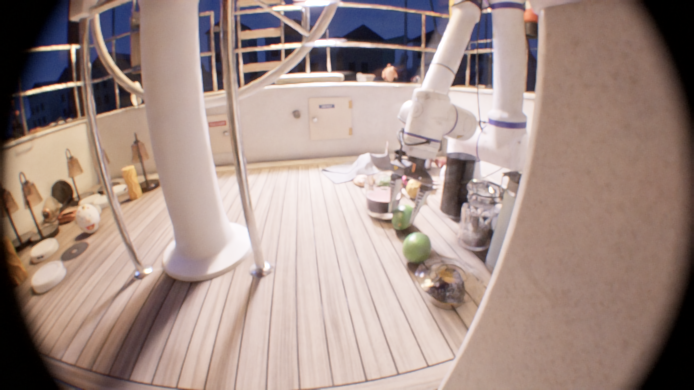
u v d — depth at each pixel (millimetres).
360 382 317
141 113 1156
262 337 387
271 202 905
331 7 602
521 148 791
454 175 731
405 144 614
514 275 131
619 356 55
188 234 521
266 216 807
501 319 140
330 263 588
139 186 955
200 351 342
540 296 109
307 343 382
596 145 75
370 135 1484
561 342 90
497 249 501
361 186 1034
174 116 428
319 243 666
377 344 381
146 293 445
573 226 90
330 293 496
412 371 329
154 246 616
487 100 1106
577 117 83
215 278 520
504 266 140
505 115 771
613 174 68
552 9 79
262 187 1045
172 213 503
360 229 731
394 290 502
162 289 465
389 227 739
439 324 411
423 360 345
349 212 831
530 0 88
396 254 617
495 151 847
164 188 480
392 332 403
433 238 678
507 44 665
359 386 309
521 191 126
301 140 1421
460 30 702
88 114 335
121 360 280
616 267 66
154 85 389
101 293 411
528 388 105
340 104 1372
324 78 1328
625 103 58
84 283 424
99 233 649
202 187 515
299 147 1435
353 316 440
